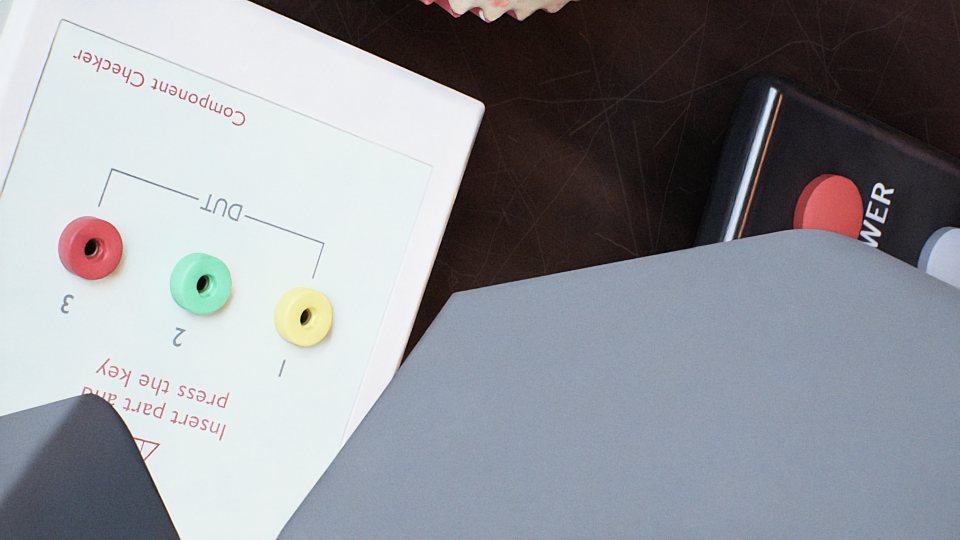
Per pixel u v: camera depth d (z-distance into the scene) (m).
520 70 0.340
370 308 0.298
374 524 0.051
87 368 0.270
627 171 0.360
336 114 0.287
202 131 0.274
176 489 0.282
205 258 0.274
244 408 0.287
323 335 0.289
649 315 0.064
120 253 0.266
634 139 0.359
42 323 0.264
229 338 0.283
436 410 0.060
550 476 0.052
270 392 0.289
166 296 0.275
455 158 0.302
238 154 0.279
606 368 0.059
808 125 0.355
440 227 0.302
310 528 0.052
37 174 0.260
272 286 0.286
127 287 0.271
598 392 0.057
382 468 0.056
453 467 0.054
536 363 0.062
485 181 0.340
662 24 0.358
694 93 0.366
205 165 0.276
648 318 0.063
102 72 0.263
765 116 0.350
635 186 0.361
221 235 0.279
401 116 0.294
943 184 0.382
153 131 0.270
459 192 0.337
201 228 0.277
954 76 0.413
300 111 0.283
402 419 0.060
